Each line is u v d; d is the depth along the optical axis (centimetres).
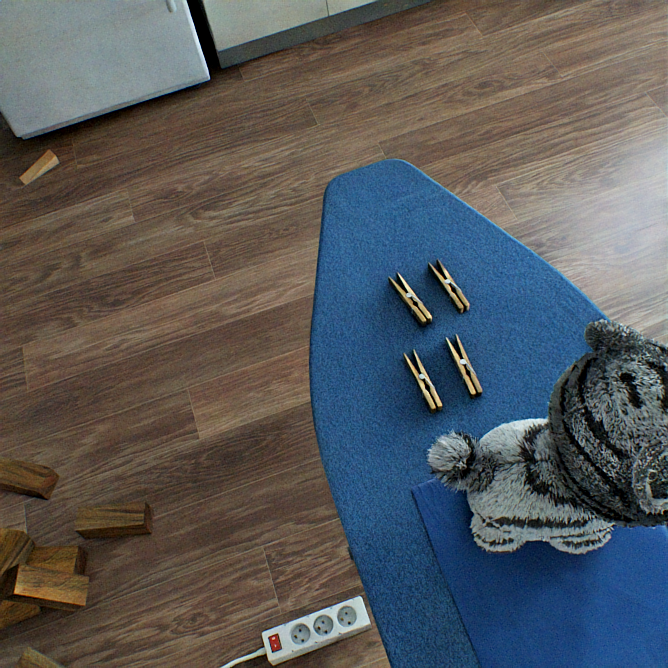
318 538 161.6
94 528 163.0
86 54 215.5
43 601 153.5
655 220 194.4
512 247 87.8
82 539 168.4
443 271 86.0
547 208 201.0
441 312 84.3
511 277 85.5
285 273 200.8
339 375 81.7
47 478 172.7
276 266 202.5
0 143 244.0
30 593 150.5
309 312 193.1
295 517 164.8
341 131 226.6
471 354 81.0
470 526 69.0
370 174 96.8
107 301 203.6
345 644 149.6
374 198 94.5
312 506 165.6
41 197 228.3
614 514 56.5
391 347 82.7
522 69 230.8
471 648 65.6
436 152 217.0
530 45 236.1
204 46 257.2
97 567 164.6
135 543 166.3
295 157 223.3
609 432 53.5
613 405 53.9
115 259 211.2
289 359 186.4
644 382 53.6
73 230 219.2
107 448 179.8
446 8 251.1
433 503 72.6
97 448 180.1
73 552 161.6
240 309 196.4
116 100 229.6
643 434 52.7
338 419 78.9
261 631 153.0
